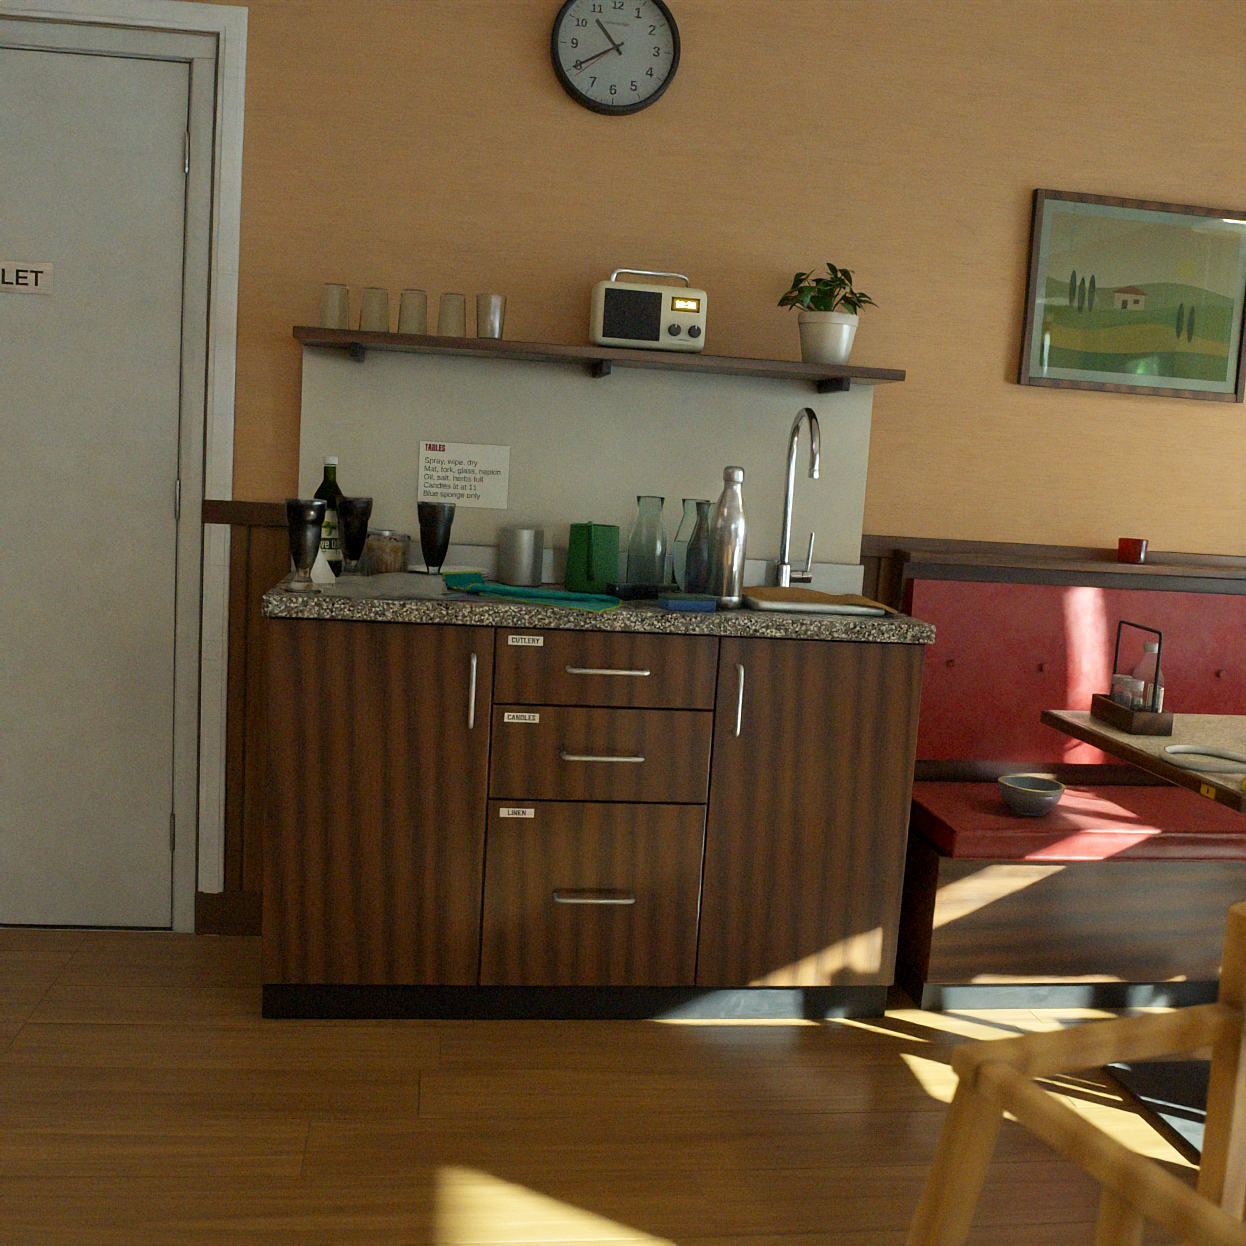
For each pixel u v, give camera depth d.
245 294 2.976
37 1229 1.935
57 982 2.816
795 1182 2.215
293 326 2.758
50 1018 2.641
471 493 3.074
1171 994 3.051
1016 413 3.268
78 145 2.893
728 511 2.762
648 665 2.686
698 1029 2.800
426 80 2.967
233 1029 2.655
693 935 2.779
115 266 2.939
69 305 2.936
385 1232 1.998
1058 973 2.957
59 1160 2.127
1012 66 3.149
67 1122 2.248
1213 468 3.362
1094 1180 2.267
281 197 2.958
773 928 2.802
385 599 2.602
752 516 3.177
